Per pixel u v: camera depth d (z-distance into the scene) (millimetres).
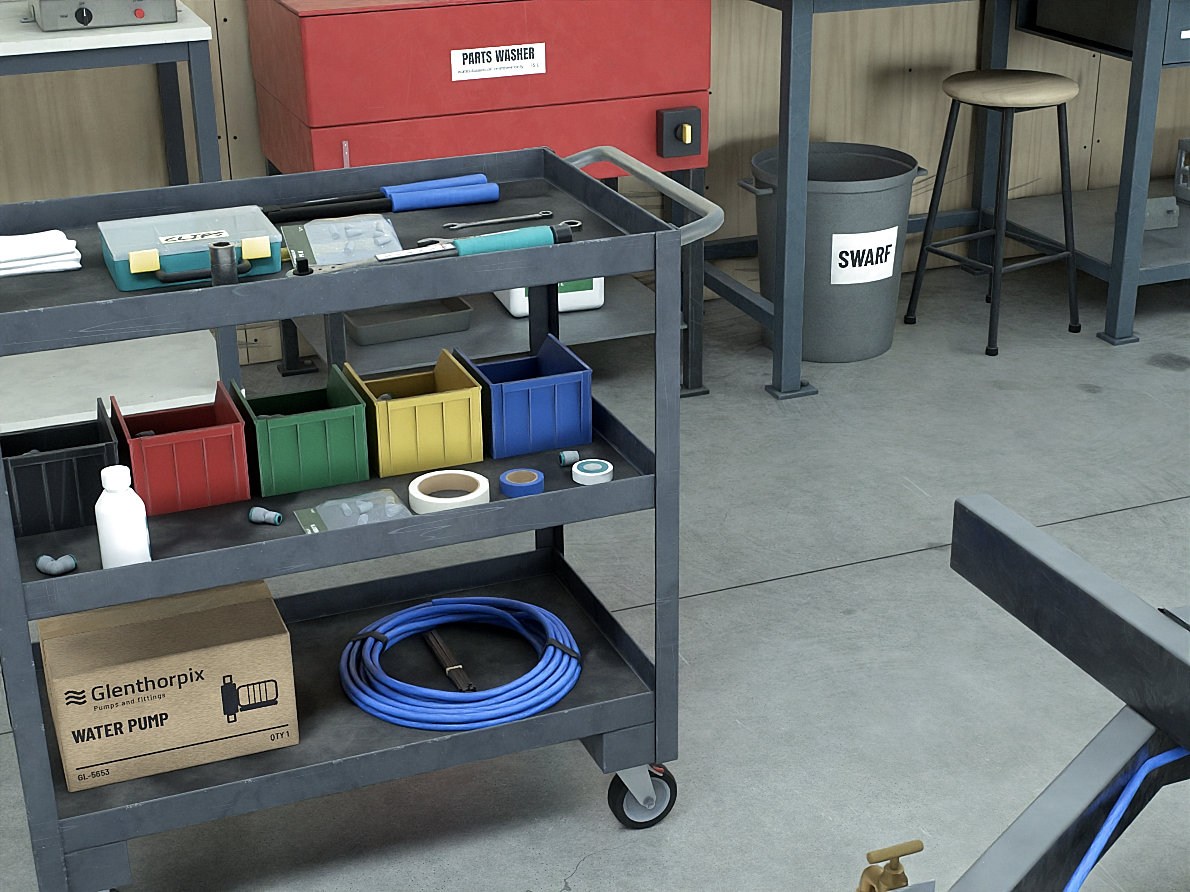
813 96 4605
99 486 2246
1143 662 1917
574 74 3691
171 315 1969
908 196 4184
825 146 4416
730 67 4489
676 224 4500
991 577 2179
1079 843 1793
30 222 2336
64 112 3935
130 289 2107
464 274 2080
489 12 3577
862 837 2500
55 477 2221
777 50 4520
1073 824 1765
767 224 4211
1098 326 4484
